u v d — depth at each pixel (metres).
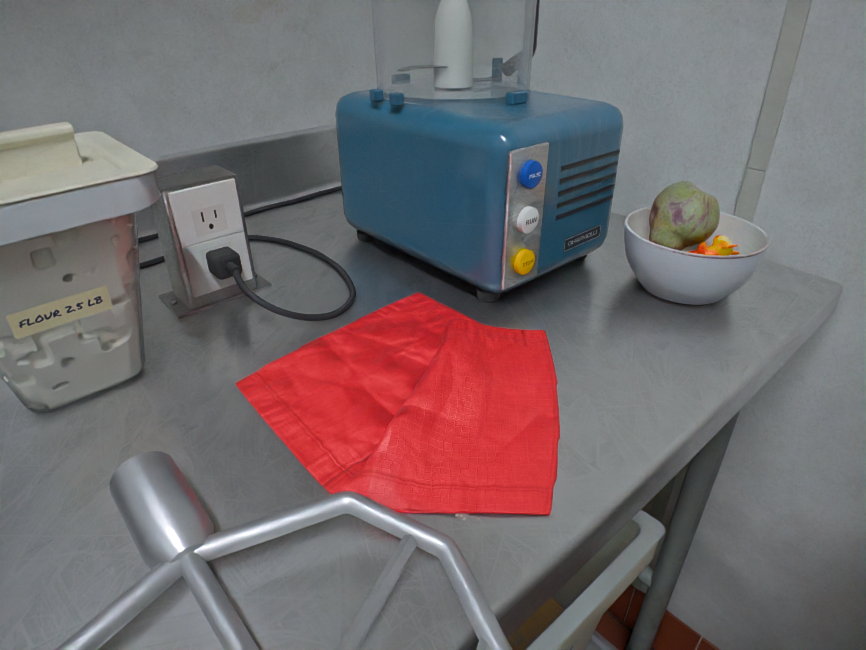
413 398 0.439
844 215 0.646
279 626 0.302
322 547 0.347
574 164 0.572
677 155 0.776
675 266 0.562
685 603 1.061
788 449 0.800
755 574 0.916
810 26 0.604
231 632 0.278
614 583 0.727
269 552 0.343
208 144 0.825
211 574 0.306
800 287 0.639
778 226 0.707
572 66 0.850
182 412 0.458
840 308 0.684
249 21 0.794
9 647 0.288
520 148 0.511
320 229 0.802
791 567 0.859
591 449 0.418
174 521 0.312
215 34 0.771
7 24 0.616
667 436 0.429
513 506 0.370
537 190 0.545
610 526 0.381
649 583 0.967
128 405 0.466
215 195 0.563
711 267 0.549
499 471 0.397
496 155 0.510
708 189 0.760
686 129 0.753
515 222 0.541
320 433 0.433
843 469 0.747
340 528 0.359
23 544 0.346
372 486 0.378
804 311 0.591
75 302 0.418
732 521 0.916
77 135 0.499
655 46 0.744
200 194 0.552
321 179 0.944
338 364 0.512
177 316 0.588
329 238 0.773
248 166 0.850
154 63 0.735
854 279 0.661
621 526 0.399
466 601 0.301
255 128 0.863
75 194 0.368
